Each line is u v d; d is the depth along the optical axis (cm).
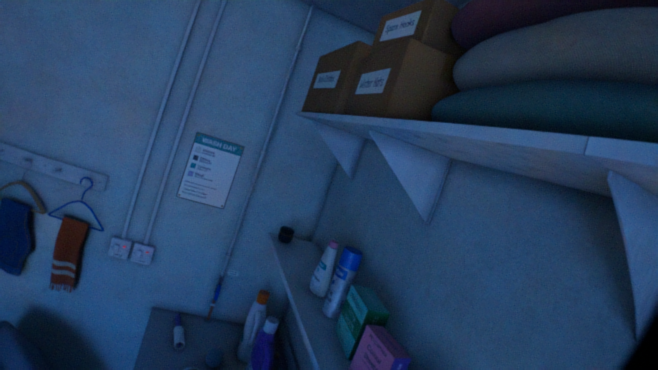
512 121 40.9
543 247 56.8
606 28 29.1
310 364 123.9
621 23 27.9
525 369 51.3
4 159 125.6
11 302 132.2
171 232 148.0
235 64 147.2
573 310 47.8
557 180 52.2
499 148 41.4
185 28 140.4
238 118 150.0
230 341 144.3
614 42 28.4
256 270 159.8
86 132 134.8
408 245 93.9
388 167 117.7
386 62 80.0
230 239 155.0
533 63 38.4
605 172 30.8
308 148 159.7
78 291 140.0
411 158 85.9
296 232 162.8
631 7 30.0
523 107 38.7
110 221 140.8
